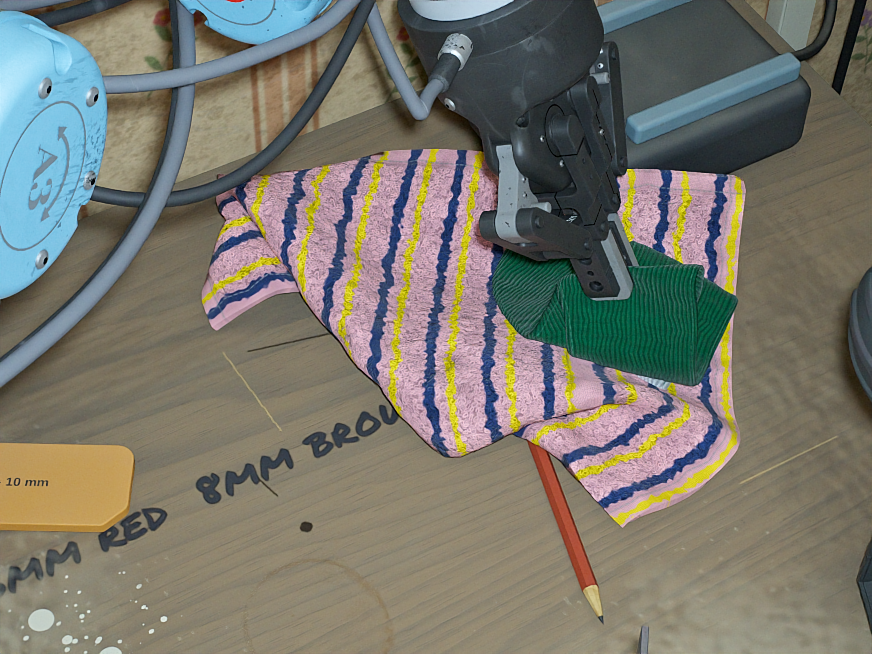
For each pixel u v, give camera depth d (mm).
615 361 905
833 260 990
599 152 856
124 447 898
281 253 946
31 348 559
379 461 905
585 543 879
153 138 994
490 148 813
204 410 921
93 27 923
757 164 1032
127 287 968
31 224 522
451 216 977
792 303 971
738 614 858
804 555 878
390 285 951
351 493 893
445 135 1040
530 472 903
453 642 846
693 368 900
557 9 781
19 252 521
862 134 1047
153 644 842
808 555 878
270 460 904
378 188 986
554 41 785
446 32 779
